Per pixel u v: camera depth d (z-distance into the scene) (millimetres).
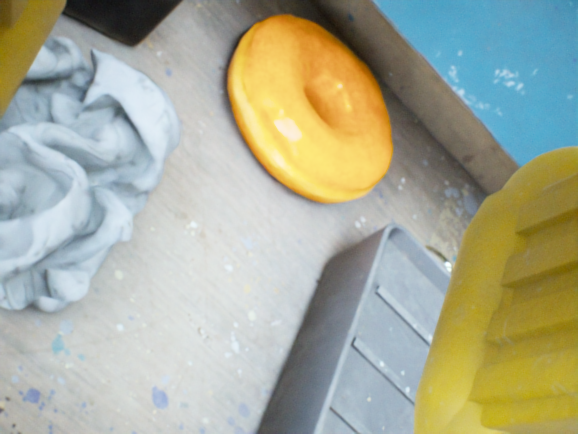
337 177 442
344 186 447
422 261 442
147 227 384
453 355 74
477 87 395
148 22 407
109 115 367
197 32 466
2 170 334
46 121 363
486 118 403
